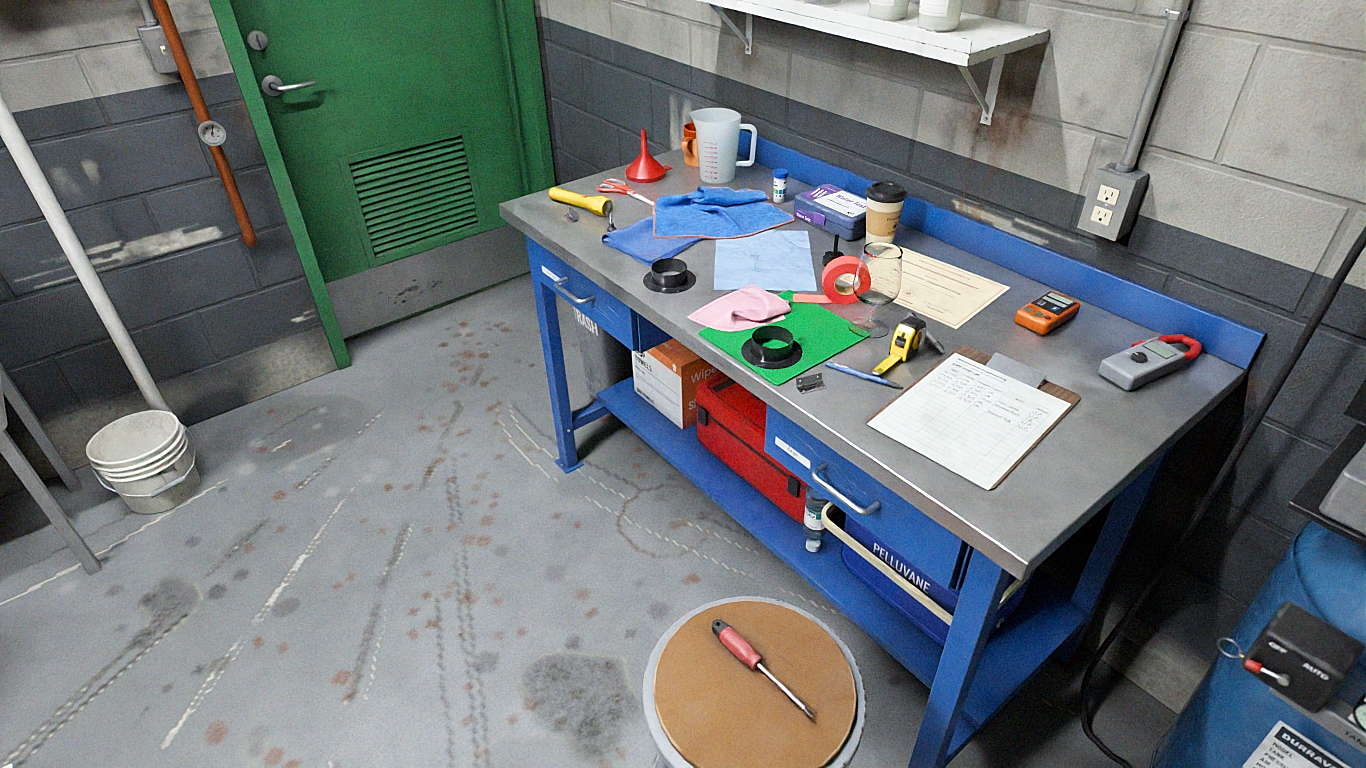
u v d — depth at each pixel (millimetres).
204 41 2252
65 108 2126
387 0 2654
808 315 1560
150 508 2381
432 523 2346
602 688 1903
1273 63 1209
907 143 1801
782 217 1918
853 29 1495
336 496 2444
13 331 2285
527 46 2856
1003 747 1769
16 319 2276
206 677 1947
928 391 1355
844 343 1479
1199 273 1411
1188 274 1427
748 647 1260
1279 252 1300
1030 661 1713
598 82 2720
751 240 1831
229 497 2449
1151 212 1436
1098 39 1393
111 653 2007
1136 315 1514
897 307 1585
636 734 1809
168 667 1972
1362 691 1003
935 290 1634
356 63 2684
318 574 2199
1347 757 1046
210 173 2415
